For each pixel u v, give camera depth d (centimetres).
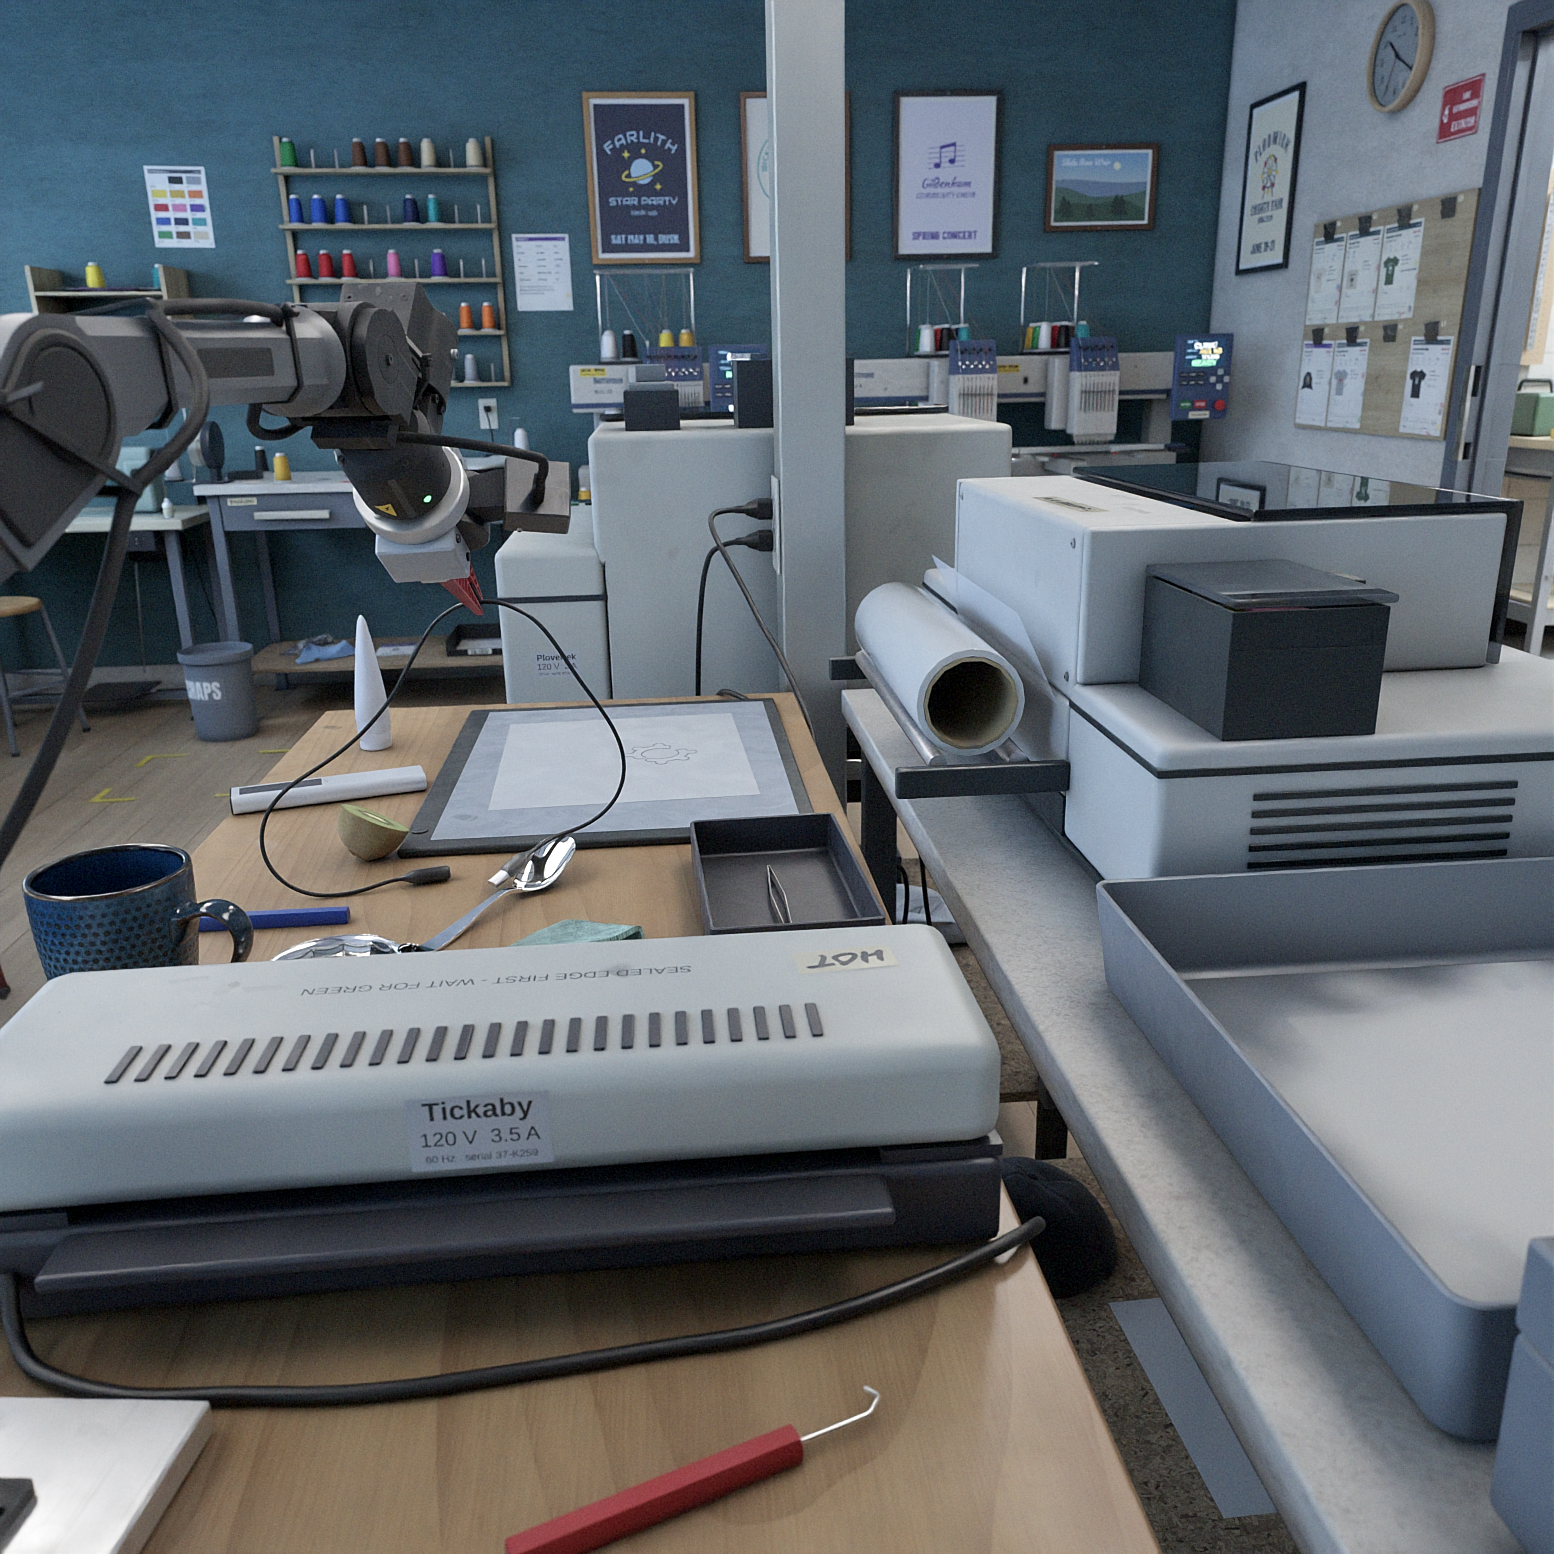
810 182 147.5
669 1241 55.0
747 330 531.2
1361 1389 52.1
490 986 63.1
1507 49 354.0
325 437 74.5
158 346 53.5
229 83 489.3
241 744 468.4
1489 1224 61.0
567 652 170.9
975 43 507.6
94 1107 54.4
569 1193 57.5
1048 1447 49.6
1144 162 525.3
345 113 495.5
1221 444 540.8
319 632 552.0
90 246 501.3
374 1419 51.6
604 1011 60.4
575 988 62.7
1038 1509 47.0
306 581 545.2
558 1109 56.0
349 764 136.6
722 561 169.3
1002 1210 63.1
